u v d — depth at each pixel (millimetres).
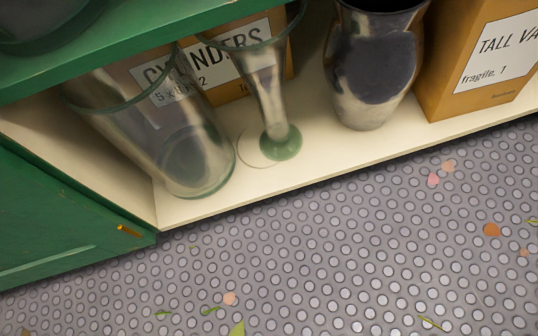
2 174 320
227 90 652
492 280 581
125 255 713
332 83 498
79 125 446
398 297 597
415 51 434
